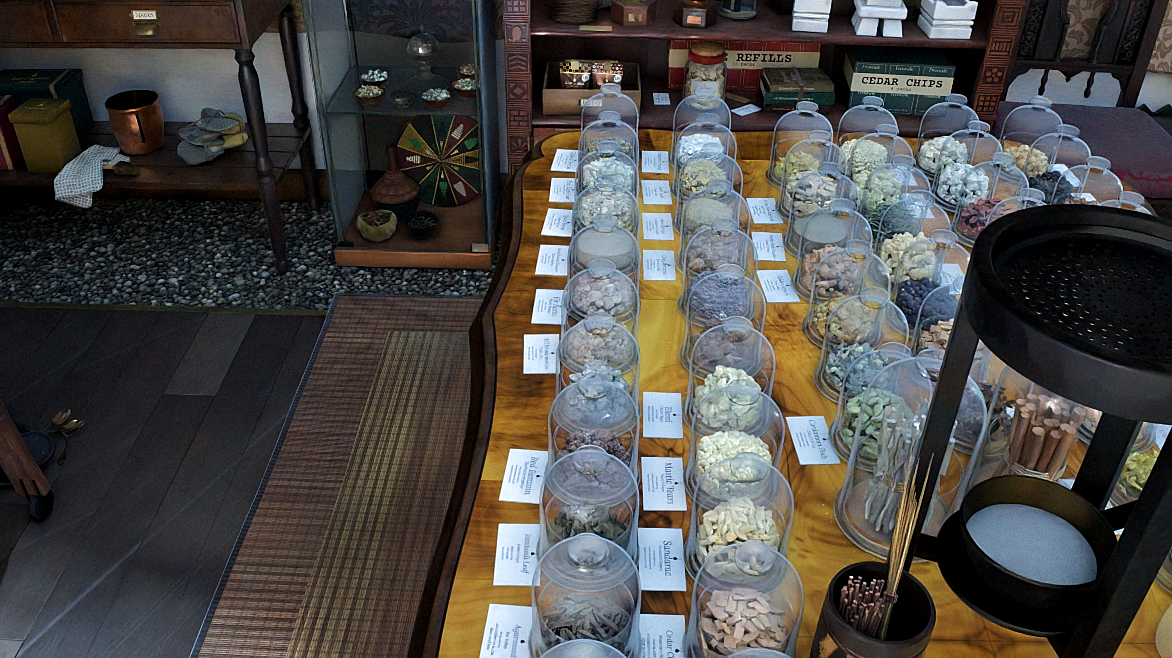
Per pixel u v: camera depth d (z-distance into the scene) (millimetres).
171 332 2529
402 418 2261
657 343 1209
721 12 2533
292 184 3064
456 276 2754
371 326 2547
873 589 750
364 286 2712
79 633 1780
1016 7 2352
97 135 2842
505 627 870
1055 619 742
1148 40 2560
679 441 1068
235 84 2893
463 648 853
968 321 652
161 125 2740
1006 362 616
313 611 1824
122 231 2953
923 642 721
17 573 1889
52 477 2102
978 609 752
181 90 2909
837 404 1119
